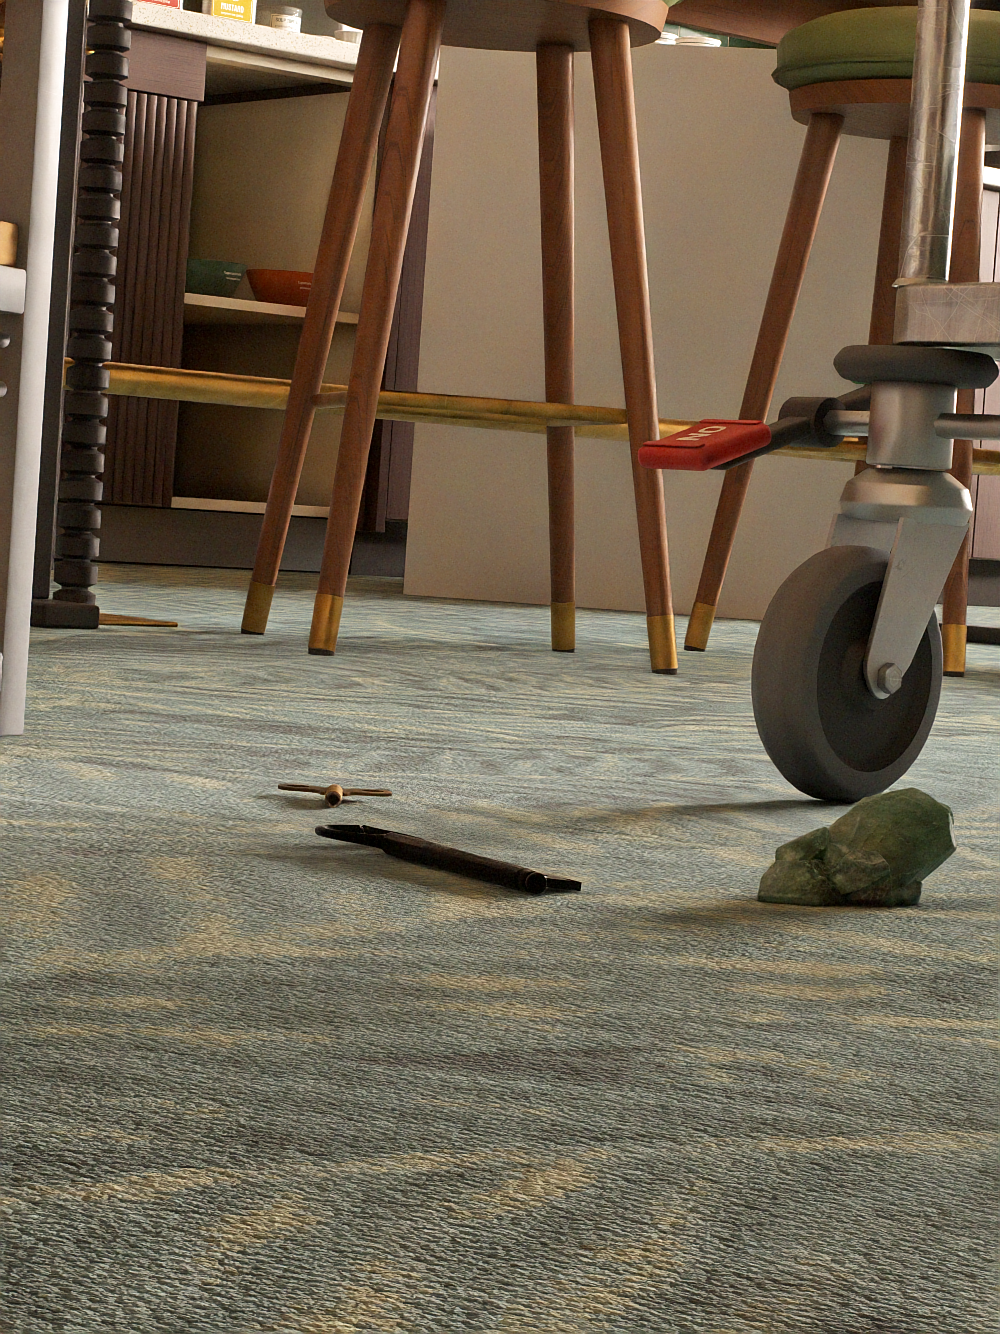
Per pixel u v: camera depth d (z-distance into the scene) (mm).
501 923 952
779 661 1421
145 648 2440
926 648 1491
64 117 2723
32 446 1516
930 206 1472
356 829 1136
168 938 871
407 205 2563
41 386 1519
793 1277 525
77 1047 693
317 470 5398
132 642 2521
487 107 4390
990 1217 582
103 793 1268
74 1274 494
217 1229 531
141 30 4924
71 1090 643
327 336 2778
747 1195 587
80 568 2843
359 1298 491
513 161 4389
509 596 4417
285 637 2803
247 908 946
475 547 4419
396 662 2493
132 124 4928
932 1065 747
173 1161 582
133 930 882
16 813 1169
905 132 3217
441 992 808
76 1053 685
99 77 2827
